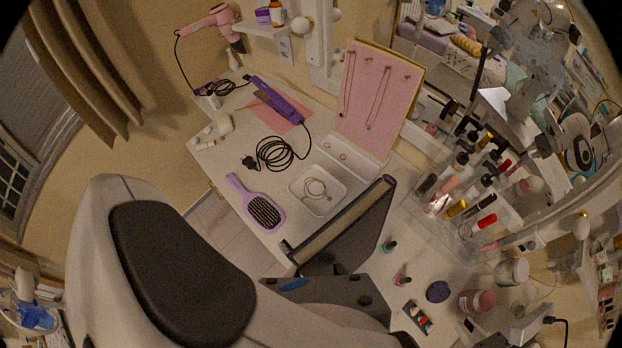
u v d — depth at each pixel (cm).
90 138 54.2
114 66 41.4
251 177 57.7
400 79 35.2
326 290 9.1
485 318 31.3
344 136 59.2
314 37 41.1
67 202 54.6
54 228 49.9
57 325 25.9
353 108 49.6
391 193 16.7
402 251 45.6
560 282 22.7
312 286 9.6
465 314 36.2
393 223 48.8
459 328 25.7
